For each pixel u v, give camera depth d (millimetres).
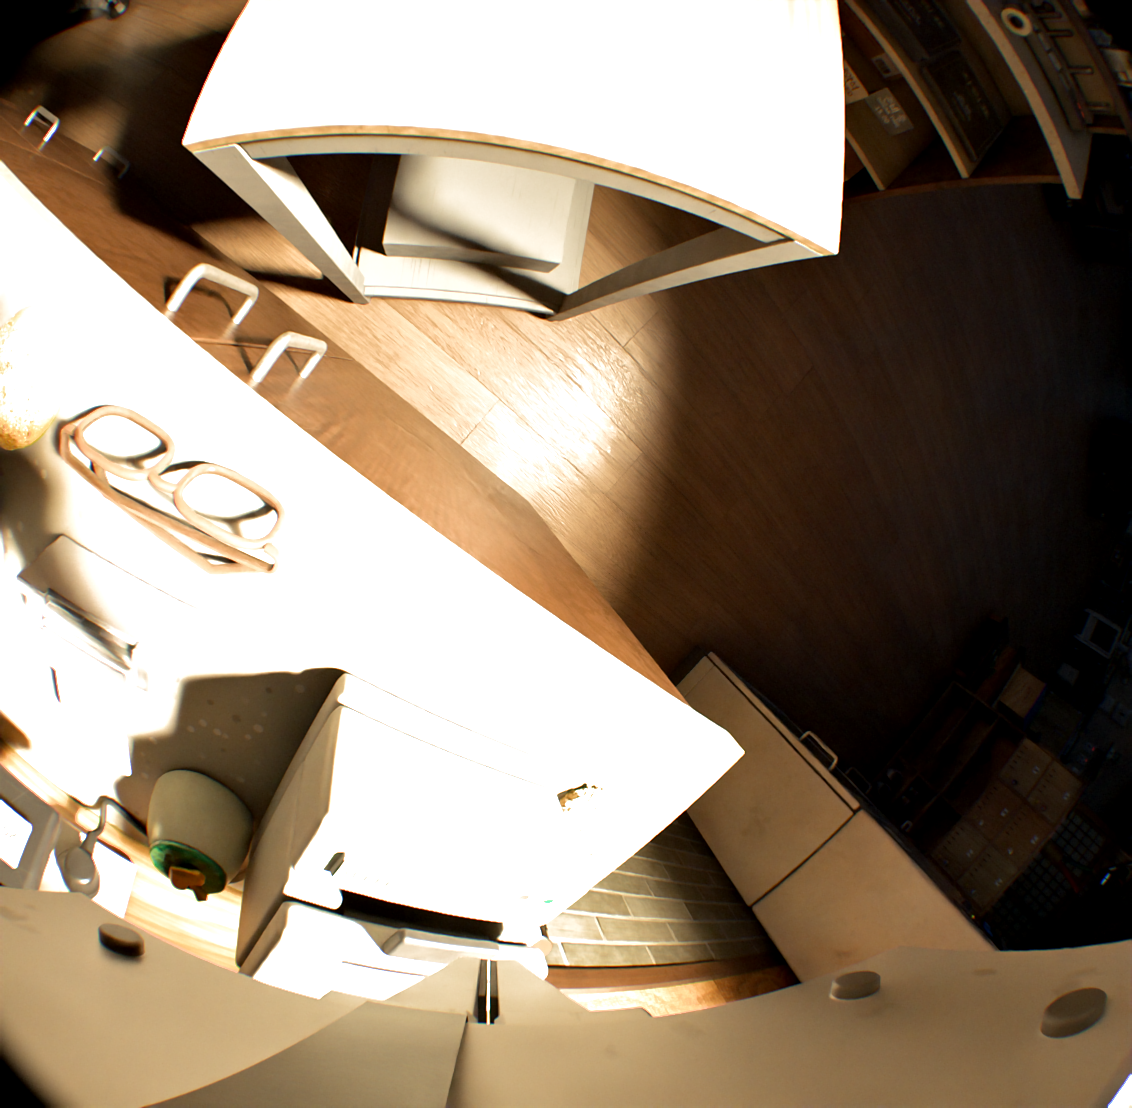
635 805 361
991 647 2351
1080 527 2963
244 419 172
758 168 241
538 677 278
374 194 659
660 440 1222
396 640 239
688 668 1506
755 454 1335
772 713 1184
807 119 230
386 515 213
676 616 1468
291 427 196
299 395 292
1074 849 2449
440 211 643
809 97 220
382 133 180
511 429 1087
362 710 216
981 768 2208
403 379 959
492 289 817
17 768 145
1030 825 1547
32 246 73
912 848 938
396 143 197
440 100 172
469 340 974
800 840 914
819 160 248
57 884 118
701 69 197
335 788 159
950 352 1465
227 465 176
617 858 389
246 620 205
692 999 541
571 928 560
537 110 191
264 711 227
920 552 1835
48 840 107
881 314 1289
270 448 181
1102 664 3871
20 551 131
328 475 196
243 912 184
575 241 823
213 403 163
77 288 104
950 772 2368
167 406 153
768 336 1199
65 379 114
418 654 246
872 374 1370
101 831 181
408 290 776
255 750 233
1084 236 1574
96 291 111
